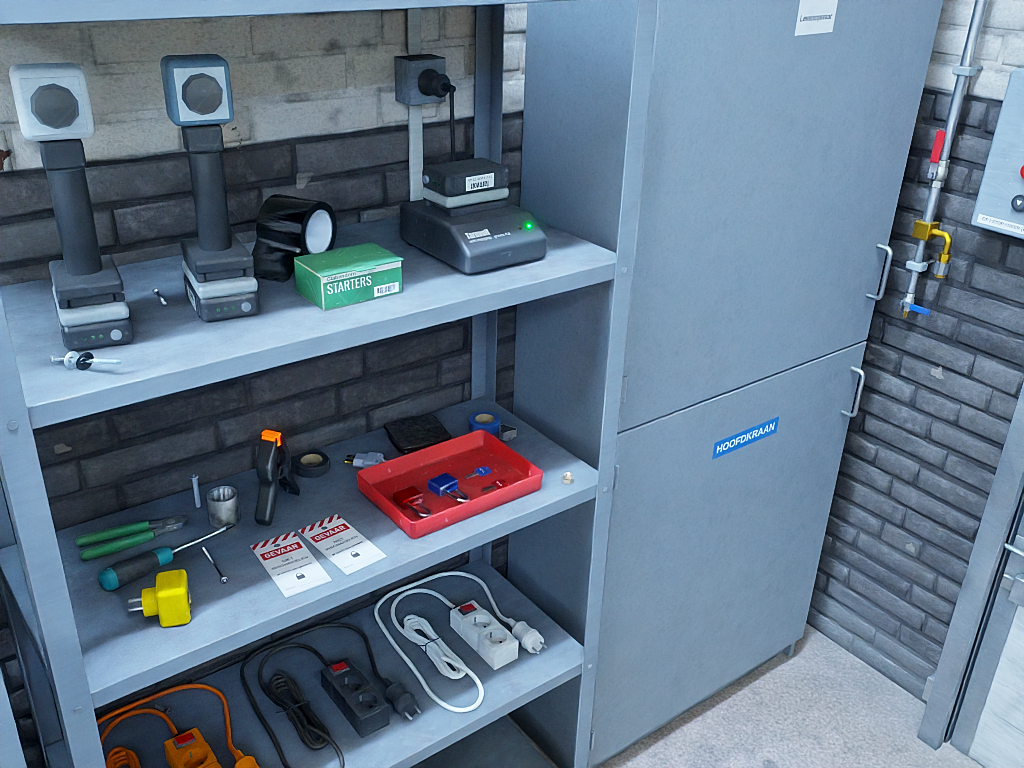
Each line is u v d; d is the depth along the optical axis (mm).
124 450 1532
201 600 1363
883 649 2514
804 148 1761
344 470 1673
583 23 1555
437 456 1700
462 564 2116
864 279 2056
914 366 2230
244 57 1410
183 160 1413
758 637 2398
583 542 1929
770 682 2507
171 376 1107
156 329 1206
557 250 1514
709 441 1941
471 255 1381
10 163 1281
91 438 1491
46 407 1035
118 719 1680
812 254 1905
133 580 1386
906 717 2418
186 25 1343
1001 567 2113
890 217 2023
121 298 1147
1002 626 2148
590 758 2134
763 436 2055
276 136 1482
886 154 1925
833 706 2441
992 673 2199
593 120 1594
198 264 1195
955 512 2244
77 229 1117
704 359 1825
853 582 2536
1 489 1423
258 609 1349
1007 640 2149
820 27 1659
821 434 2200
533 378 1923
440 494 1598
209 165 1180
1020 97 1816
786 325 1947
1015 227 1882
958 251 2079
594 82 1569
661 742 2320
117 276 1143
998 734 2231
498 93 1651
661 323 1708
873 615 2511
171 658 1262
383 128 1591
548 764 2101
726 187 1673
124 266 1395
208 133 1169
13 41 1229
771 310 1895
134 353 1144
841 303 2038
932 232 2039
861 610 2538
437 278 1391
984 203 1918
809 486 2260
